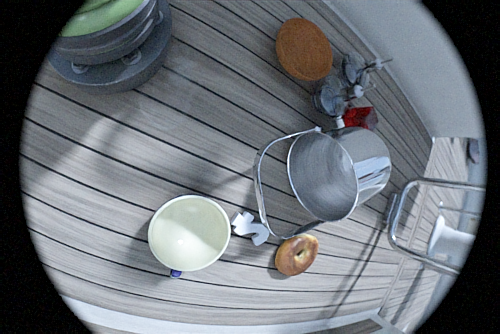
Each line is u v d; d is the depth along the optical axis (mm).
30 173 187
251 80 320
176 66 267
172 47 261
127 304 254
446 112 535
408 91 560
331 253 439
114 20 124
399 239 606
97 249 235
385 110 497
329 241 431
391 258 596
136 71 206
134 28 154
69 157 214
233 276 332
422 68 441
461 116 501
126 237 254
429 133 683
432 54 378
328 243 430
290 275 358
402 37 389
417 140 610
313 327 454
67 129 210
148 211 266
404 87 554
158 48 213
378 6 345
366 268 522
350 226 460
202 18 275
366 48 450
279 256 349
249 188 332
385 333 472
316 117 385
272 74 336
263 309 369
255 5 311
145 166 261
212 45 287
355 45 430
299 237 364
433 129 665
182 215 280
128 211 254
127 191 252
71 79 173
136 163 255
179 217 278
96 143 230
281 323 395
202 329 318
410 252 424
